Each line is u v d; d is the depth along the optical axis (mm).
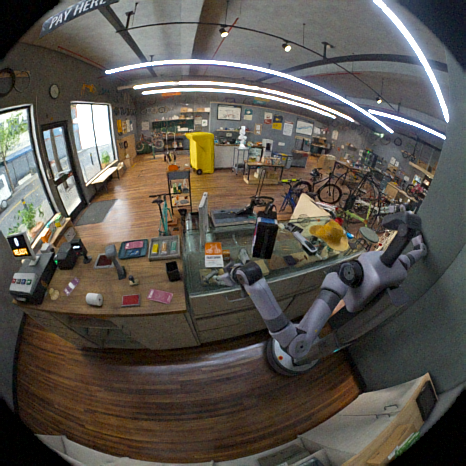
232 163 5592
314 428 567
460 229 299
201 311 910
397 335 682
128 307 720
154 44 2042
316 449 305
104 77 2838
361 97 3873
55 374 607
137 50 1581
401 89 1625
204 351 1309
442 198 421
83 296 699
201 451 472
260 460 354
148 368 1080
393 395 352
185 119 7883
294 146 6270
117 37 1241
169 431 604
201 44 2411
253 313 1075
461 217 288
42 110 1115
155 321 792
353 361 1055
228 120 5093
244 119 5181
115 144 4901
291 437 567
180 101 7147
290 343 425
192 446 508
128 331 834
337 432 359
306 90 5816
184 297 820
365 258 527
